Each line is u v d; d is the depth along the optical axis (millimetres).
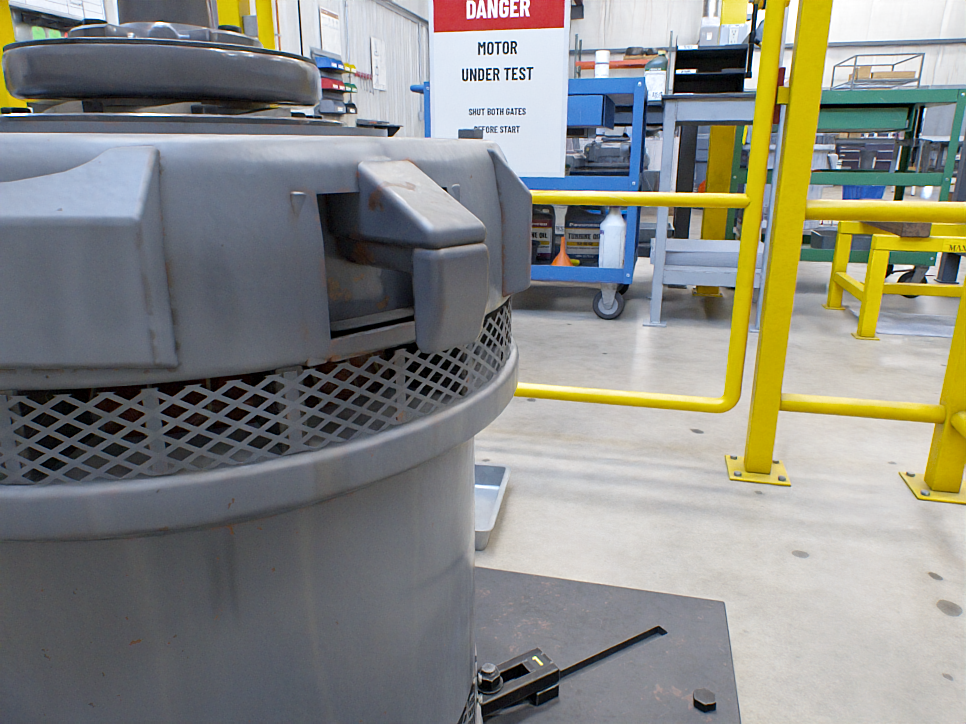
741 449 1590
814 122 1251
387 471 370
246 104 458
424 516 454
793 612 1030
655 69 3247
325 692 421
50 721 384
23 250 272
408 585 451
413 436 378
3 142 278
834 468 1496
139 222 271
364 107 8082
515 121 1393
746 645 961
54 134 283
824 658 937
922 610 1035
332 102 6909
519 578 1042
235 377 429
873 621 1011
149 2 437
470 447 522
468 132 434
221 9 1448
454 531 497
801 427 1717
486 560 1158
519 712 794
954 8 18848
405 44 9193
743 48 2603
